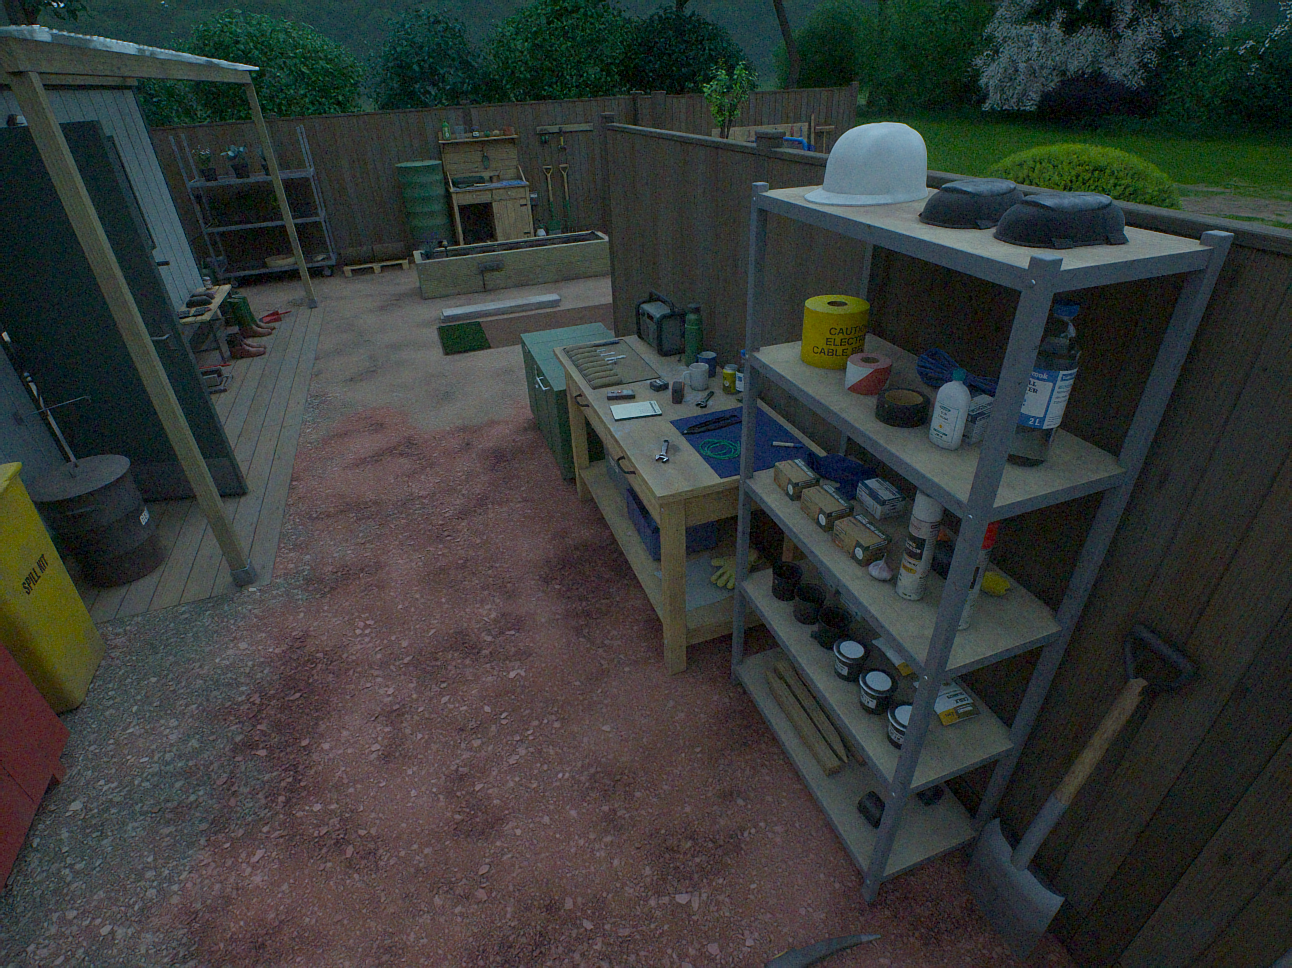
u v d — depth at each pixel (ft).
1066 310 3.736
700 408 8.791
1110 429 4.402
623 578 10.390
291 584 10.561
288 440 14.895
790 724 7.514
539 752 7.762
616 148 12.588
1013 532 5.408
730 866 6.546
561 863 6.636
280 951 6.015
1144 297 4.018
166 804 7.329
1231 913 4.266
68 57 7.951
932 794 6.679
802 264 7.487
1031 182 25.167
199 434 12.189
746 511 7.055
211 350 18.929
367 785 7.464
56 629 8.281
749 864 6.554
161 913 6.322
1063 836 5.551
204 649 9.386
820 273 7.198
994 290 5.069
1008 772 5.794
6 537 7.619
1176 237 3.627
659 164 10.759
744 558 7.395
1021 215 3.554
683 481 7.249
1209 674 4.107
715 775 7.414
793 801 7.105
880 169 4.682
